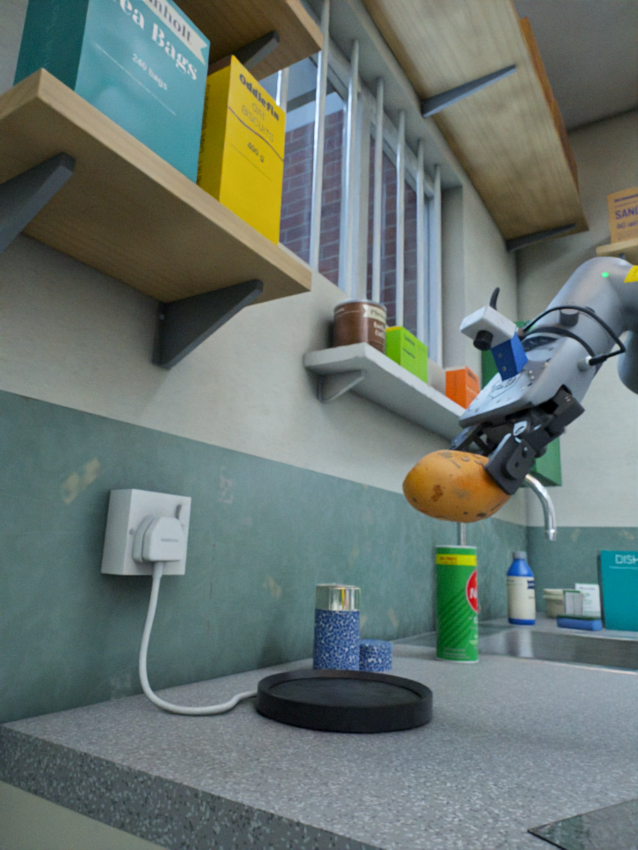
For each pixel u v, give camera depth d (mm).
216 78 641
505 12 1326
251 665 807
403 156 1519
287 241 3056
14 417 556
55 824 455
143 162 478
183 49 550
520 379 528
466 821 360
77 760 457
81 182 494
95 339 640
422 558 1325
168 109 526
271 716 564
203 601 741
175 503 667
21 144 450
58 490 587
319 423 1009
